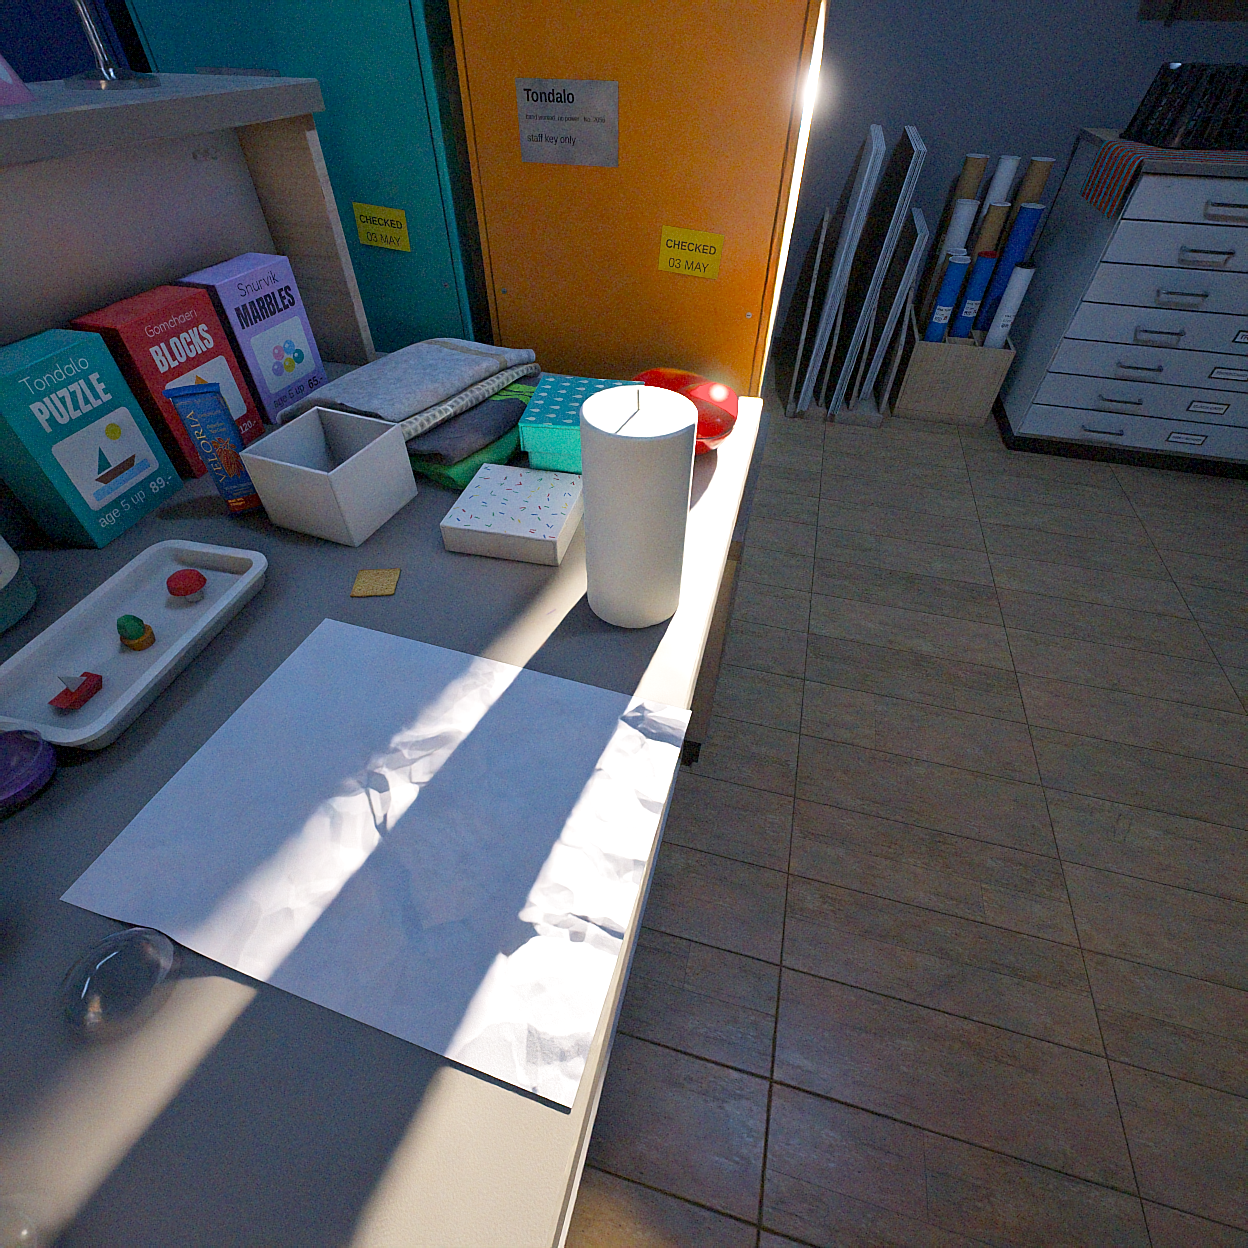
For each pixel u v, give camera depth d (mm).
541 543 497
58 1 703
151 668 399
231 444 514
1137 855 1227
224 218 650
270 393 667
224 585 486
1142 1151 907
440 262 788
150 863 330
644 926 1124
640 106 631
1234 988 1061
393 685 418
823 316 2256
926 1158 899
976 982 1063
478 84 653
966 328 2395
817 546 1930
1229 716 1474
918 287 2654
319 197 667
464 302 815
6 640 446
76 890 320
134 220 565
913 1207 862
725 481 606
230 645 444
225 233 654
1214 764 1379
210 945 300
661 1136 914
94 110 437
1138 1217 856
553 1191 240
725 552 537
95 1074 265
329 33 657
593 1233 840
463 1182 242
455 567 509
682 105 621
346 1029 278
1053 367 2087
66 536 519
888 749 1399
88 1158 246
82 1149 248
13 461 469
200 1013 282
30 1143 249
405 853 335
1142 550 1931
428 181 729
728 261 704
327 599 480
